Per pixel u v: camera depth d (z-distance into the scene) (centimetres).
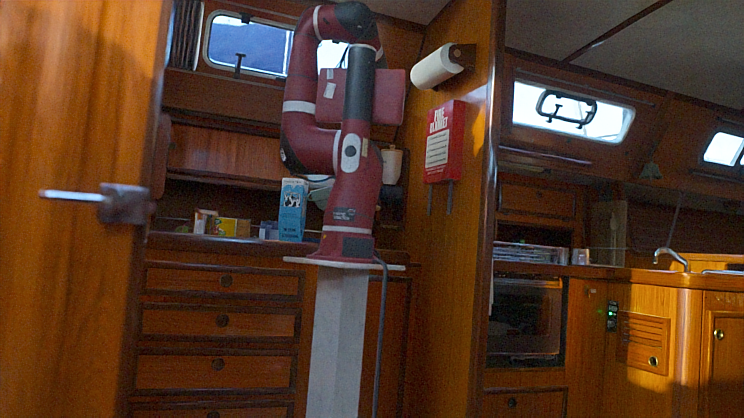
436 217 187.6
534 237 322.9
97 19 87.8
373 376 186.6
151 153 88.7
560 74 239.7
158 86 89.7
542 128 251.2
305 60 154.8
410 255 204.4
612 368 215.6
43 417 82.1
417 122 211.2
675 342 190.0
